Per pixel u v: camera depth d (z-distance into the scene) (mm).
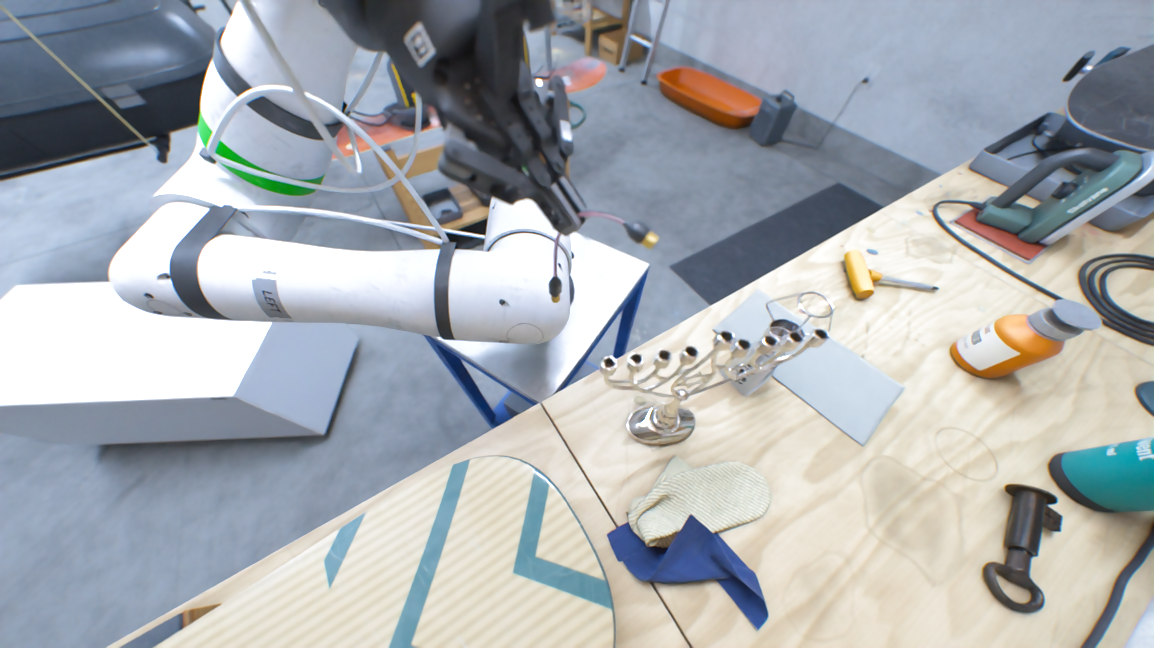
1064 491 410
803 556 376
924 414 463
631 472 425
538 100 245
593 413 467
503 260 400
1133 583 361
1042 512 374
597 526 393
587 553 303
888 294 578
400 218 2097
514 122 216
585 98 2957
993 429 451
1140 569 368
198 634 301
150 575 1119
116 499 1244
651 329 1637
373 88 3089
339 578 324
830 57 2226
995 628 342
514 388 594
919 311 558
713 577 355
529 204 453
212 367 1004
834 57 2209
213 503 1235
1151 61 737
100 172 2387
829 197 2176
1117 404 469
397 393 1465
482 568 323
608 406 472
